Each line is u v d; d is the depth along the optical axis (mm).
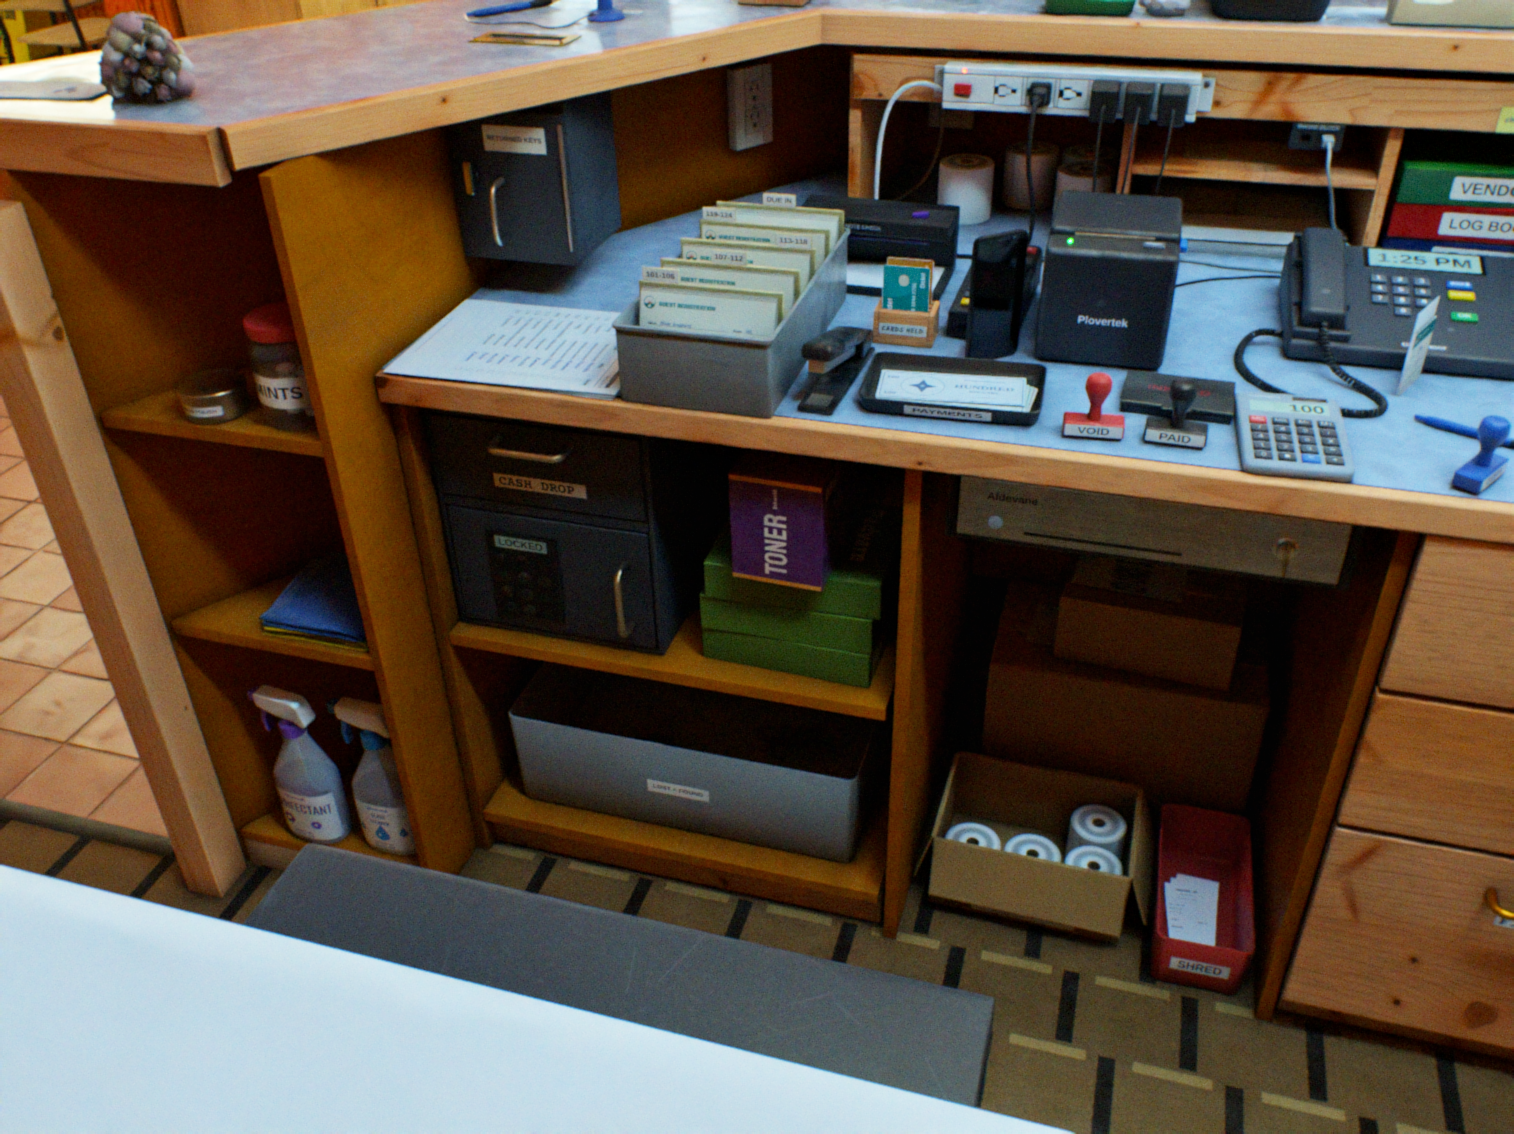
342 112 1318
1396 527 1219
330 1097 167
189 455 1599
